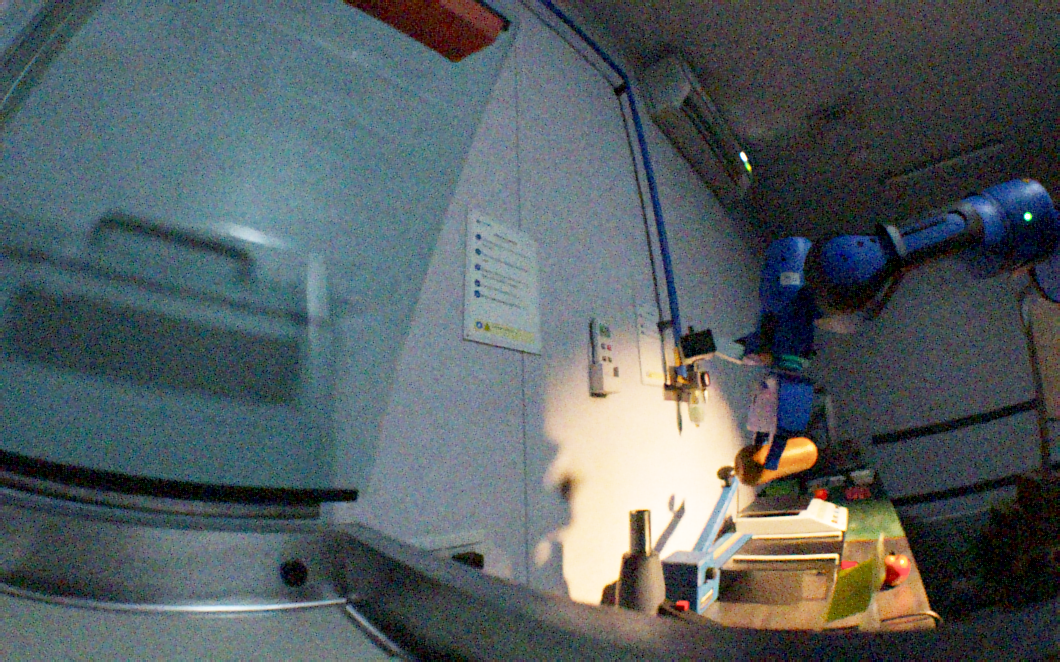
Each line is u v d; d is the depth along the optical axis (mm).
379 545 265
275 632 191
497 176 729
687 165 1813
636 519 560
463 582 195
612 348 878
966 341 2248
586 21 1399
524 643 146
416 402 510
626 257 1031
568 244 845
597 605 157
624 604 514
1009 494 1616
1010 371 1845
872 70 1385
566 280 809
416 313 541
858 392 3030
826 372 3314
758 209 2903
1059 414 632
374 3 204
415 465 487
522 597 173
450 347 570
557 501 652
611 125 1210
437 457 512
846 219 2891
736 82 1719
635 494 828
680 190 1583
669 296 1059
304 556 271
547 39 1062
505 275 678
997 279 2021
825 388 1807
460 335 587
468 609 176
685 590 591
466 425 558
